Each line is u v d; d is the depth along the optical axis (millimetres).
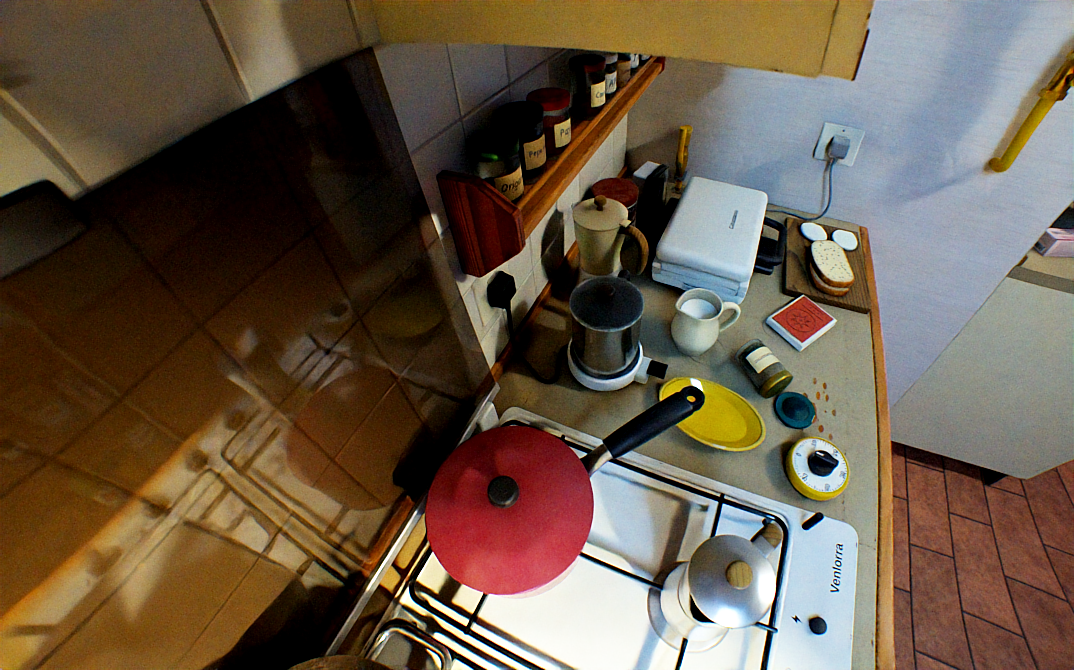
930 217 811
